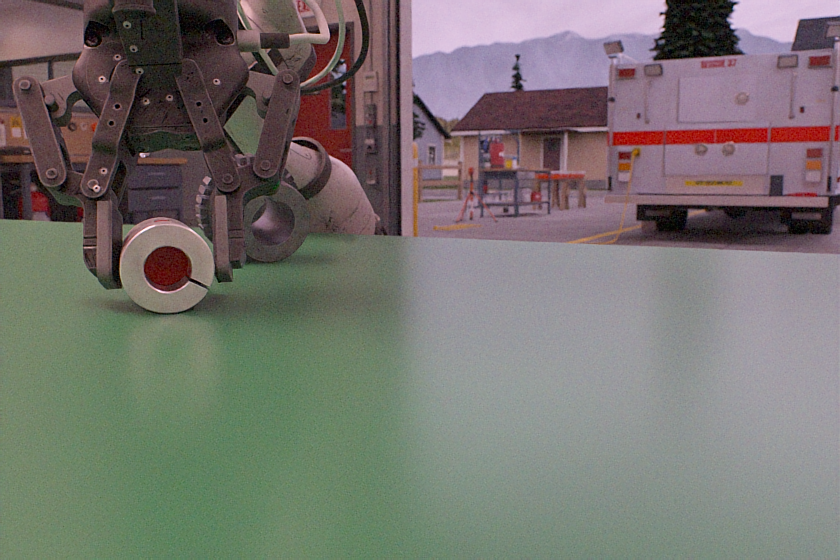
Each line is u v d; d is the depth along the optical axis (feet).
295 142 2.865
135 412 0.679
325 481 0.525
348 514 0.474
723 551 0.426
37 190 18.996
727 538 0.441
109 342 0.963
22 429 0.635
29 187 16.621
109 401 0.712
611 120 30.602
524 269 1.679
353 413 0.674
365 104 23.492
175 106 1.263
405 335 0.998
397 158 23.273
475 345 0.939
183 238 1.152
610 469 0.545
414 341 0.963
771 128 28.181
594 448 0.586
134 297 1.138
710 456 0.569
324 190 2.736
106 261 1.181
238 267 1.258
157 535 0.448
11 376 0.802
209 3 1.263
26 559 0.420
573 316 1.127
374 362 0.856
